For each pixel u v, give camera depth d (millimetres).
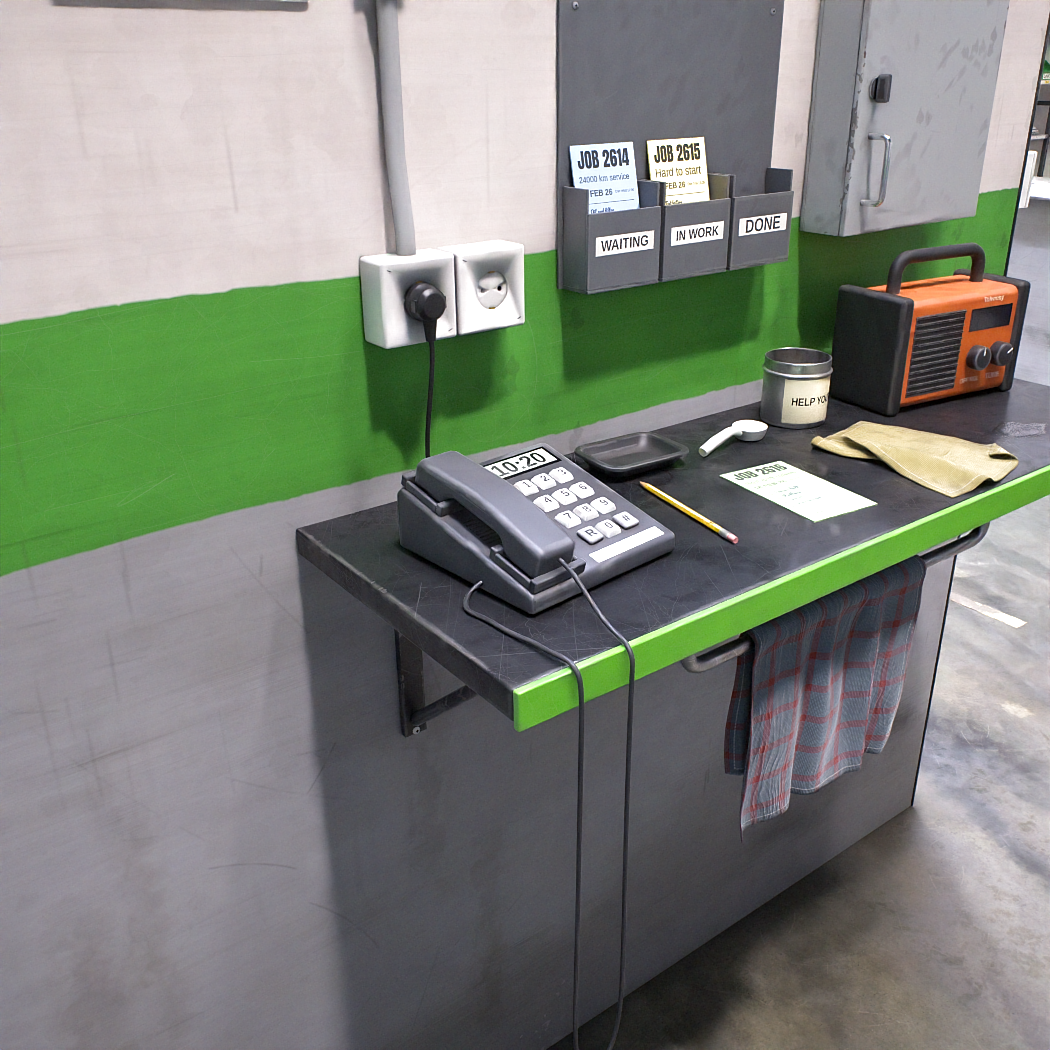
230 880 1154
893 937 1845
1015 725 2427
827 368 1304
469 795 1344
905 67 1289
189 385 944
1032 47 1563
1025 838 2076
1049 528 3441
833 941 1838
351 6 922
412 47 969
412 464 1122
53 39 793
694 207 1183
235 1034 1233
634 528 979
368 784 1232
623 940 951
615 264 1139
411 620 890
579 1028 1677
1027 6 1523
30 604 921
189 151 879
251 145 909
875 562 1021
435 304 992
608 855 1573
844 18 1244
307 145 939
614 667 831
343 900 1269
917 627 1933
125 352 901
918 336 1338
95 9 803
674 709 1555
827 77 1283
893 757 2046
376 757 1226
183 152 876
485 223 1080
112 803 1034
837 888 1955
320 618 1114
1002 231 1676
